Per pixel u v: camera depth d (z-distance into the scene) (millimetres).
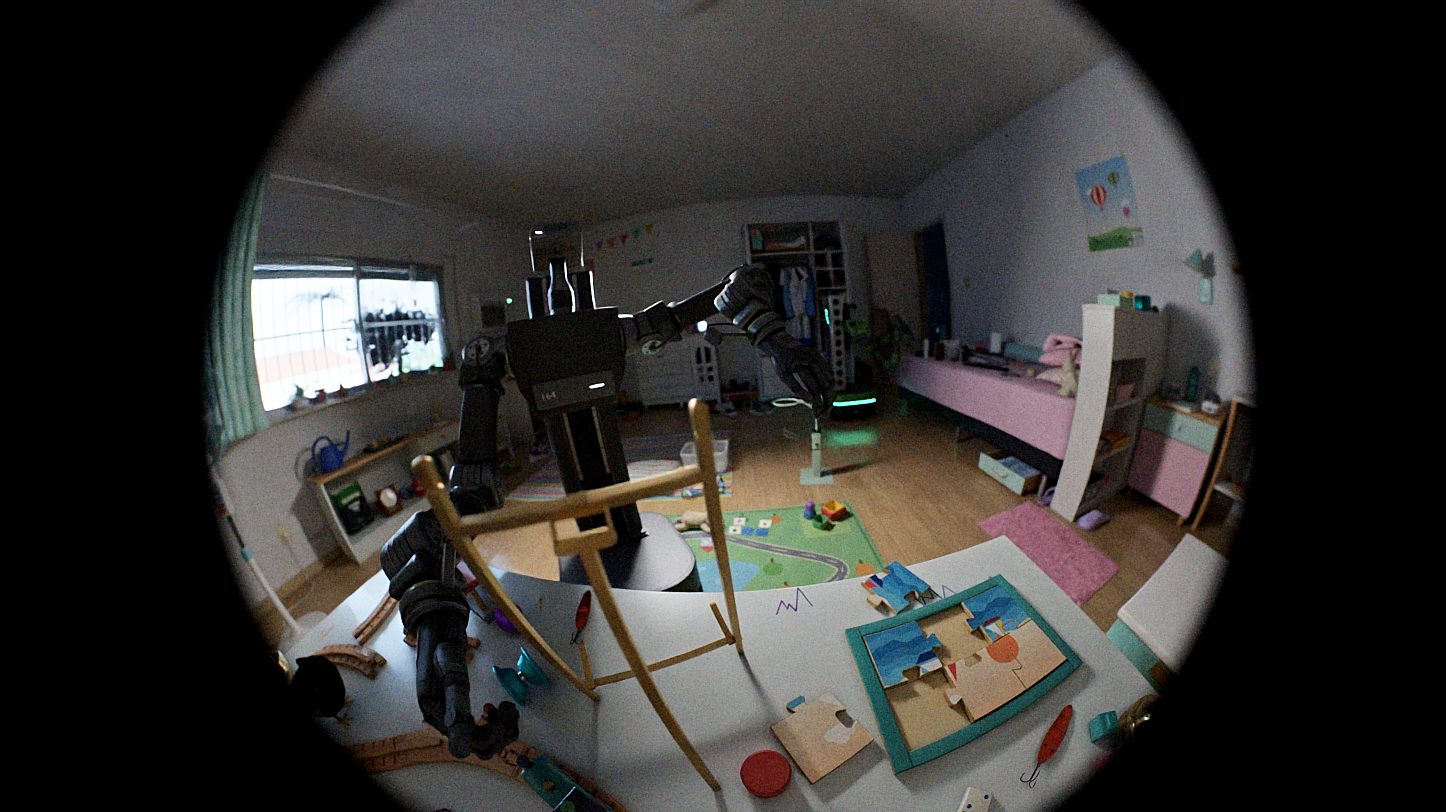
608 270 3740
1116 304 569
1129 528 538
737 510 1499
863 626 265
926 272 5133
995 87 913
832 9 700
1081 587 484
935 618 249
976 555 322
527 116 1241
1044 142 987
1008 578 260
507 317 2706
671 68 1163
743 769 120
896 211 3389
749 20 824
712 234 3598
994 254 1969
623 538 932
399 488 1356
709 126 1861
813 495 1547
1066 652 121
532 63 822
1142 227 533
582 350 632
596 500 119
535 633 137
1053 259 1333
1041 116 885
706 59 1119
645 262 3705
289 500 490
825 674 223
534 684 188
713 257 3672
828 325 2610
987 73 824
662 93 1391
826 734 154
